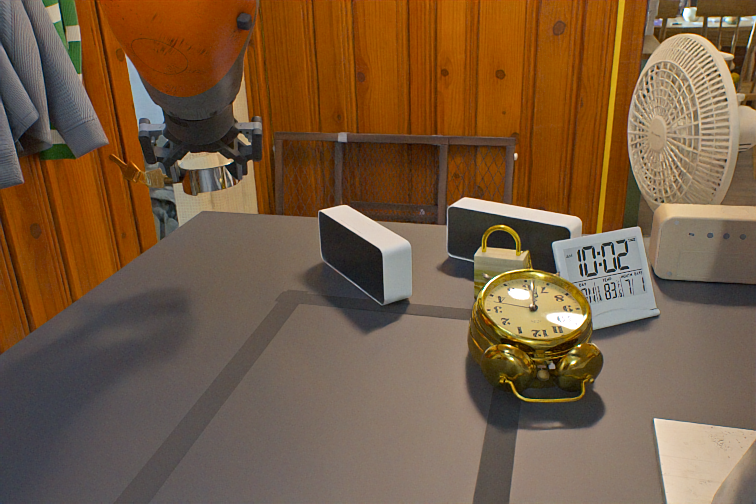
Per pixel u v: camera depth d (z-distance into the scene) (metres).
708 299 0.827
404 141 2.372
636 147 2.150
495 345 0.651
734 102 1.643
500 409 0.645
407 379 0.696
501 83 2.257
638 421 0.623
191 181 0.865
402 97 2.359
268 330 0.796
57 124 1.200
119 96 1.646
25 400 0.686
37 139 1.197
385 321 0.806
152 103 2.636
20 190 1.365
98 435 0.632
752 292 0.840
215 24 0.575
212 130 0.749
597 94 2.201
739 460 0.510
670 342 0.742
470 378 0.694
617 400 0.652
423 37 2.264
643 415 0.630
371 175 2.493
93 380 0.714
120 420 0.651
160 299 0.878
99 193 1.603
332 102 2.422
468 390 0.675
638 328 0.771
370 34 2.299
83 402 0.679
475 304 0.709
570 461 0.578
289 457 0.595
